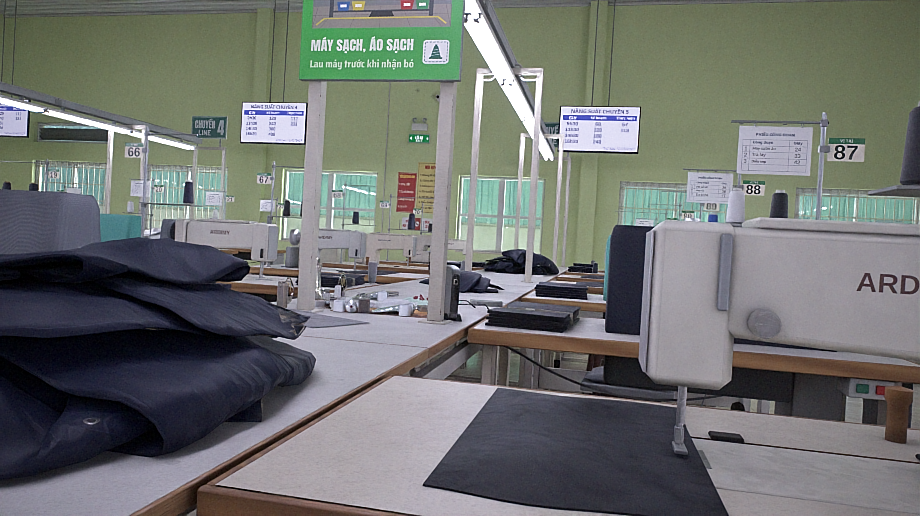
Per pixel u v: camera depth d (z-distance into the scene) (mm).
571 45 10184
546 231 10276
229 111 11440
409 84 10743
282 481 606
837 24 9384
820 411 1816
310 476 622
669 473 683
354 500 571
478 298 2764
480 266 6454
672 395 2511
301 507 558
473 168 4302
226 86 11451
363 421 818
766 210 9593
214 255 1113
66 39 12148
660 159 9907
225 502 574
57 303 734
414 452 710
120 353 750
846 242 670
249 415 800
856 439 868
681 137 9842
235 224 3115
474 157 4300
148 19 11777
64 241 1875
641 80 9963
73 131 12263
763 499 631
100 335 785
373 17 1852
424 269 5258
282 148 11229
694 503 604
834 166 9398
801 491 659
